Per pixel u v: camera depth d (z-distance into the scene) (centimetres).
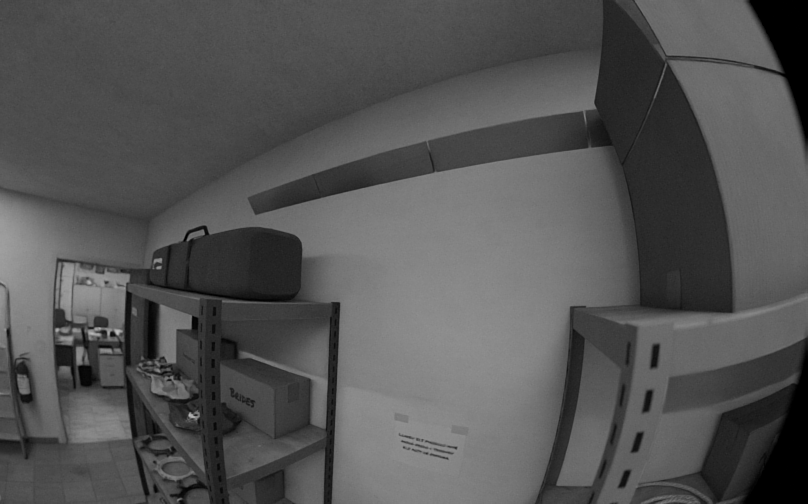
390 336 75.3
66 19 35.4
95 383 323.0
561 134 50.7
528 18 44.8
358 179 88.8
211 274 76.5
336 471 77.3
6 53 31.7
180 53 63.2
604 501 10.0
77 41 44.9
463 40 58.2
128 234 253.1
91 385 310.4
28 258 161.4
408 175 79.1
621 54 21.0
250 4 50.1
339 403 81.8
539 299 52.9
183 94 82.8
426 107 78.6
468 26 53.1
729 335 6.3
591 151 47.5
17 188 144.0
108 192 178.9
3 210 137.8
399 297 75.7
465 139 65.1
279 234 77.1
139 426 199.2
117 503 114.1
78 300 514.0
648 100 19.3
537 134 54.2
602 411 37.4
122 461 171.1
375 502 66.1
